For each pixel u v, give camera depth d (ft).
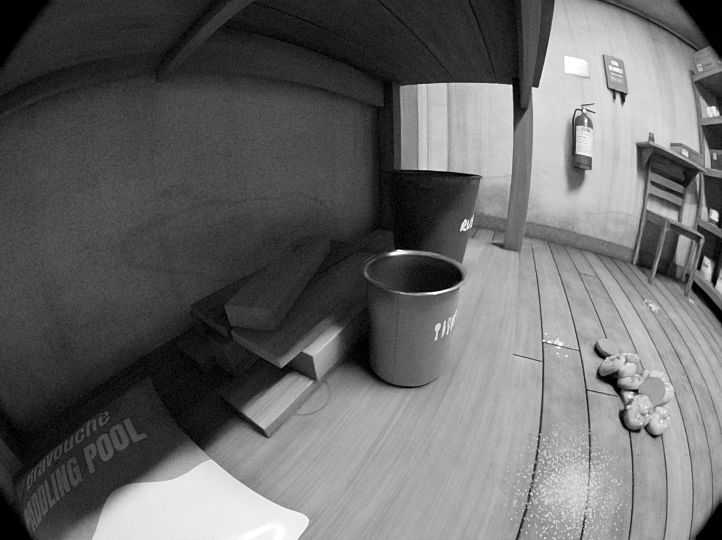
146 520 0.282
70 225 0.732
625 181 3.769
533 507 0.915
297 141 2.041
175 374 1.107
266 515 0.459
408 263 1.231
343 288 1.361
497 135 5.268
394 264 1.222
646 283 3.271
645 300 2.714
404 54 1.757
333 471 0.742
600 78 3.020
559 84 3.784
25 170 0.367
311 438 0.866
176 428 0.663
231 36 1.028
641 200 3.630
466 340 1.365
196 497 0.423
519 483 1.099
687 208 2.643
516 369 2.025
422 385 1.101
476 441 0.808
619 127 3.315
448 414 0.943
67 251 0.741
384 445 0.838
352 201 2.970
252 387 1.003
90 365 0.902
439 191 1.760
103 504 0.242
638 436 0.991
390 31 1.321
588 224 4.786
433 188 1.758
